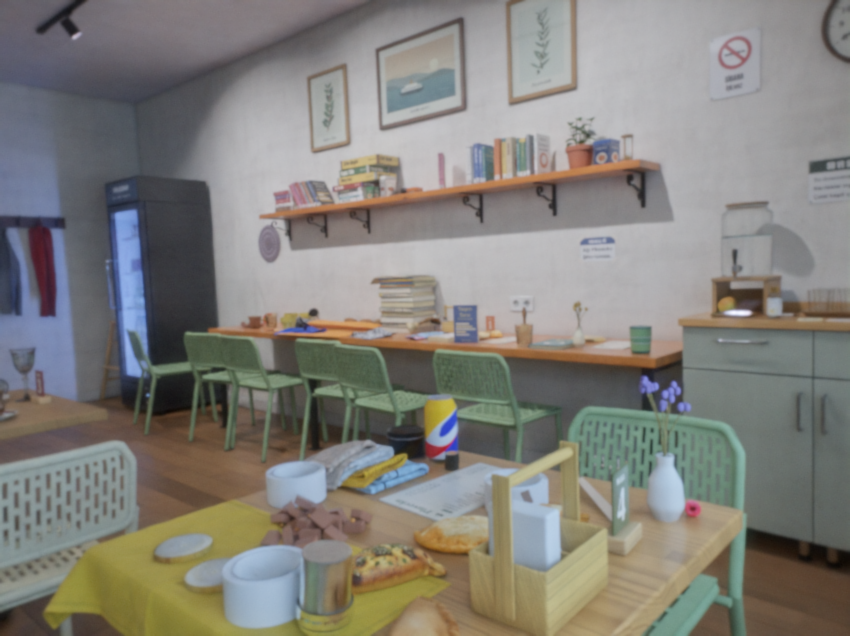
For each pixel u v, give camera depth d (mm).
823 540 2340
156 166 6292
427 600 746
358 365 3228
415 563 816
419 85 3974
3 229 5583
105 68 5366
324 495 1121
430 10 3883
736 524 985
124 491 1571
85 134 6128
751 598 2189
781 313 2434
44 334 5907
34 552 1441
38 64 5232
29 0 4055
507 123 3586
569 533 814
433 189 3700
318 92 4604
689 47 2919
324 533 921
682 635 1223
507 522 693
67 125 6013
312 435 4169
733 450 1448
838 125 2576
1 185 5641
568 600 711
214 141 5575
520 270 3608
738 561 1402
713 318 2531
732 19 2796
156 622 807
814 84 2618
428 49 3903
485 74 3657
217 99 5488
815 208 2648
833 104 2582
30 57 5067
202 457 4111
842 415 2266
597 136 3241
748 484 2488
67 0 4065
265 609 722
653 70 3032
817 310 2614
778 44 2690
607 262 3260
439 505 1061
